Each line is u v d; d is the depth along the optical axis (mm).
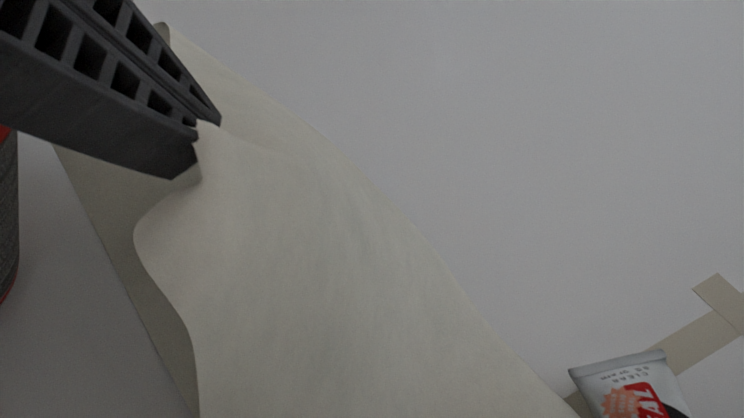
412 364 542
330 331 483
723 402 587
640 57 721
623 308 613
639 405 559
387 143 659
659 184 664
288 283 452
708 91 711
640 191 660
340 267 484
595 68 711
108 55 419
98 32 423
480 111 681
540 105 689
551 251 629
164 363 564
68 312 574
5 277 564
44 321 570
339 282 484
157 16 695
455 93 687
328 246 474
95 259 593
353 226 504
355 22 711
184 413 550
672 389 569
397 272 538
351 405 505
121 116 416
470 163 657
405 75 690
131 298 581
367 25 710
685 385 590
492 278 614
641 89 706
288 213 449
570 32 727
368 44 701
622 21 738
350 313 496
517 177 655
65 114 412
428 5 726
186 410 551
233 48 687
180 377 558
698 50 731
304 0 716
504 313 603
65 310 575
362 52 697
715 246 643
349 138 658
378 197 550
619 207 651
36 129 414
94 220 605
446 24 718
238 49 687
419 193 641
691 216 654
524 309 605
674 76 715
